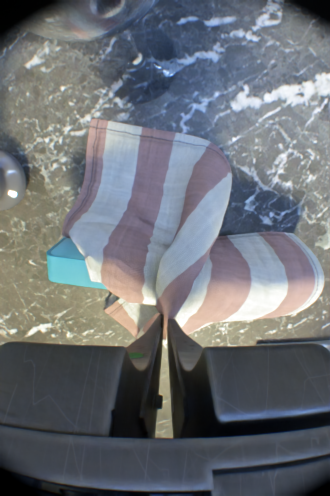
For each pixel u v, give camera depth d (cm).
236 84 16.9
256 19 14.9
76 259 14.3
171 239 17.8
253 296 14.6
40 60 16.1
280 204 20.5
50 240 22.1
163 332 13.4
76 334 26.6
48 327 26.3
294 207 20.6
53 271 14.6
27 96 17.2
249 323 25.7
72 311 25.3
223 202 15.7
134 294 14.6
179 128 18.2
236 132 18.3
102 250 14.3
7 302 25.0
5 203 18.6
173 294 13.2
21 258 22.8
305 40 15.3
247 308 15.1
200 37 15.6
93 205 18.7
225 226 21.4
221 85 16.9
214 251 16.9
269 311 15.7
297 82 16.7
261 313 15.9
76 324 26.0
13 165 17.5
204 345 27.1
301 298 16.1
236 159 19.1
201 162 17.3
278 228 21.4
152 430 8.2
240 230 21.5
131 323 24.4
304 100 17.2
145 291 14.6
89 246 14.3
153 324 11.8
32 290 24.3
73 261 14.3
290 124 17.9
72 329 26.3
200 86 17.0
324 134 18.1
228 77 16.7
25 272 23.5
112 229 16.3
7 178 17.5
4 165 17.3
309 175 19.5
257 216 21.0
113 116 17.9
